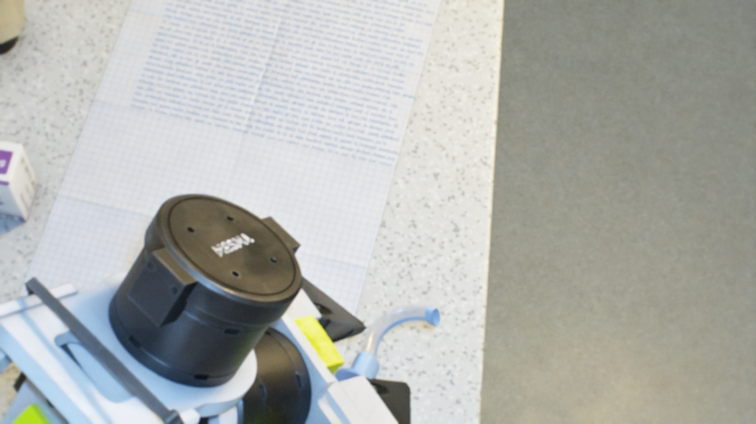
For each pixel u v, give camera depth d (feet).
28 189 2.951
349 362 2.868
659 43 6.655
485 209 3.017
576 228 6.245
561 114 6.485
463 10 3.227
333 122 3.096
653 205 6.300
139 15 3.202
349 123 3.095
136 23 3.193
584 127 6.459
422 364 2.869
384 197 3.022
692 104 6.520
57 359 1.646
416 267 2.958
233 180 3.032
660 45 6.651
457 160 3.065
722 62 6.618
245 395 1.946
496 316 6.064
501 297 6.101
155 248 1.672
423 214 3.009
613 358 5.994
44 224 2.984
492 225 6.244
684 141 6.438
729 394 5.937
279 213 3.001
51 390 1.621
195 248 1.679
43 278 2.929
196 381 1.734
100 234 2.973
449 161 3.064
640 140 6.436
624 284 6.137
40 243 2.962
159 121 3.089
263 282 1.700
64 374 1.633
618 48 6.639
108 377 1.731
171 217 1.704
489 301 6.093
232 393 1.771
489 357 5.986
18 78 3.131
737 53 6.640
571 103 6.511
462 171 3.054
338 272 2.947
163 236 1.667
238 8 3.215
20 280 2.929
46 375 1.620
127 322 1.719
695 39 6.668
